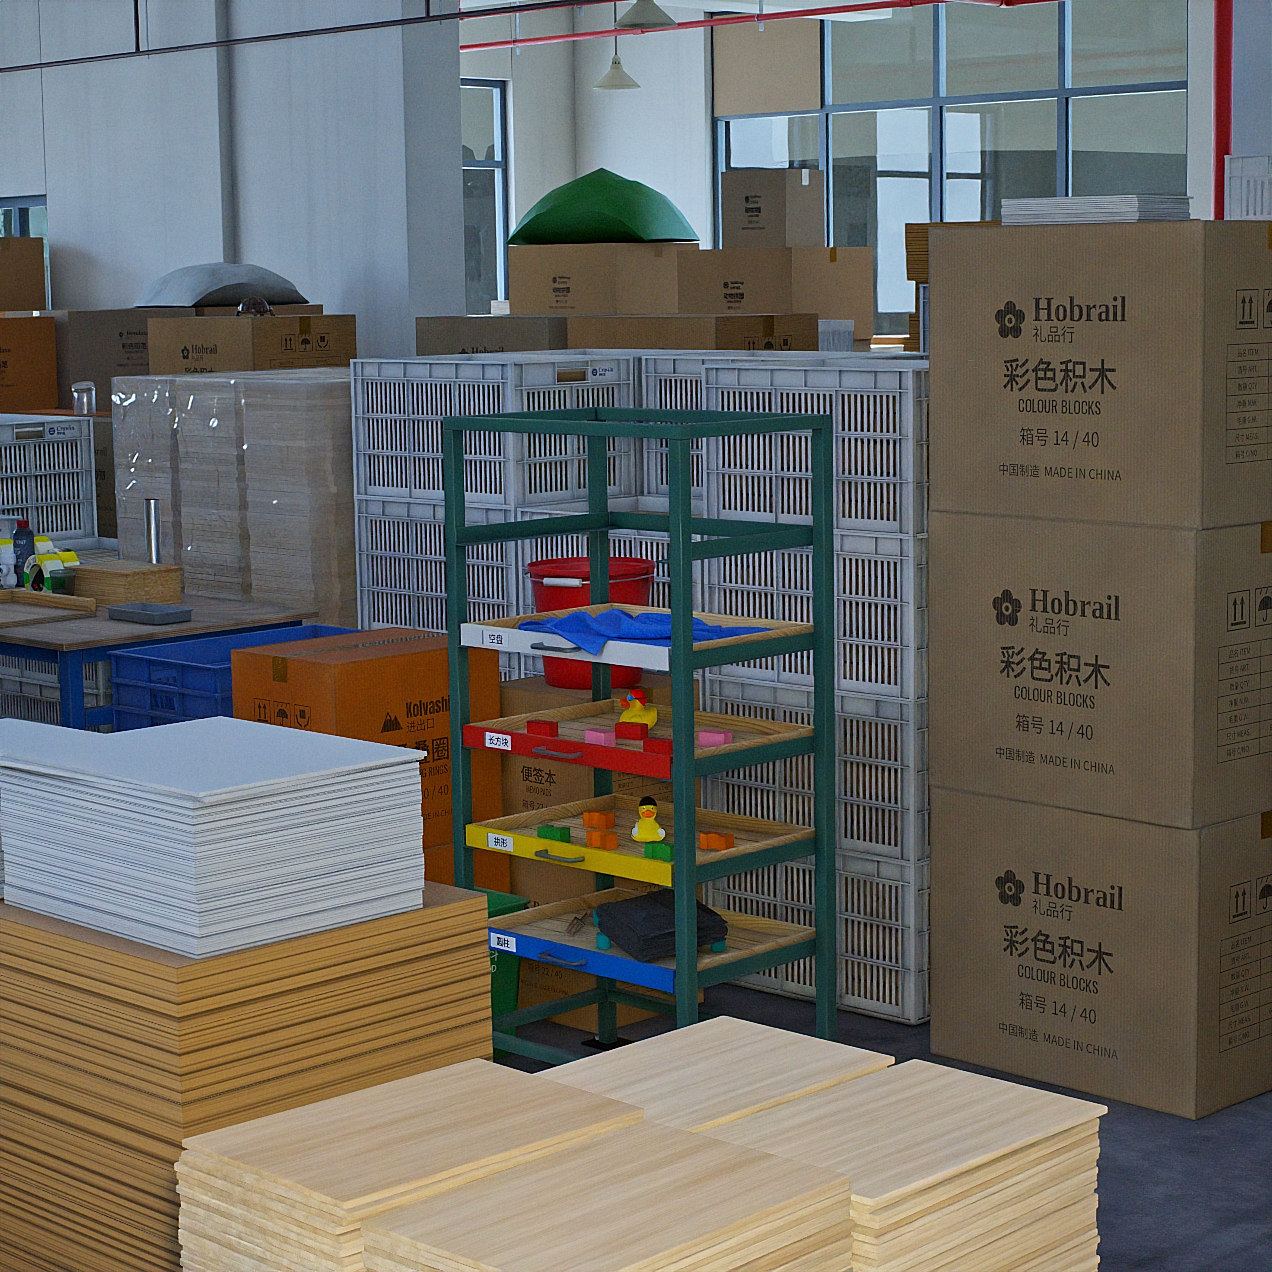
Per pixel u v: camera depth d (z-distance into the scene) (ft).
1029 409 17.060
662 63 60.350
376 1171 5.725
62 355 36.331
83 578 22.438
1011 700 17.409
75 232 44.685
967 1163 5.980
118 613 21.351
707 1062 6.772
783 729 17.159
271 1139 5.949
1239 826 16.762
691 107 59.880
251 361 29.416
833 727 16.906
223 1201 5.833
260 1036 10.803
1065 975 17.339
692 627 15.891
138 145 43.201
